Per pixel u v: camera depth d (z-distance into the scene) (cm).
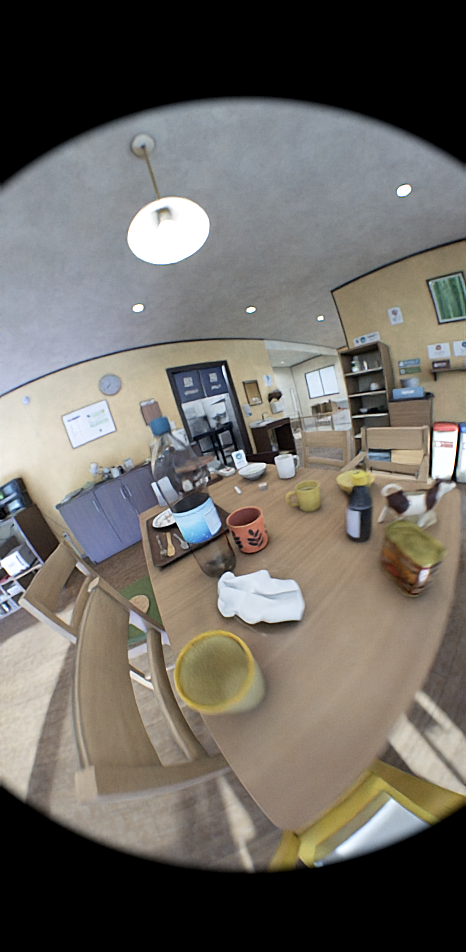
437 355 116.1
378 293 125.4
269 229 68.1
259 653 20.7
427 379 137.6
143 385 217.8
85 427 184.0
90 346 144.4
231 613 27.7
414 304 105.1
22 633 79.2
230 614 27.4
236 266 107.2
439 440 128.5
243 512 46.3
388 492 46.1
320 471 74.8
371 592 23.7
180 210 21.8
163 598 34.4
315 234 72.2
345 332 184.0
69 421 170.2
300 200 41.6
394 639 15.9
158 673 27.2
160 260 36.6
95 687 13.1
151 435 237.9
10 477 132.0
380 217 42.5
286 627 23.5
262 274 124.2
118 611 31.9
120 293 94.9
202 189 30.6
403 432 70.4
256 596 27.9
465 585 54.7
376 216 42.7
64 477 177.5
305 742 8.9
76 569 175.0
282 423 312.5
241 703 10.1
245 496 73.0
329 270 120.2
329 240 77.5
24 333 69.0
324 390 583.8
